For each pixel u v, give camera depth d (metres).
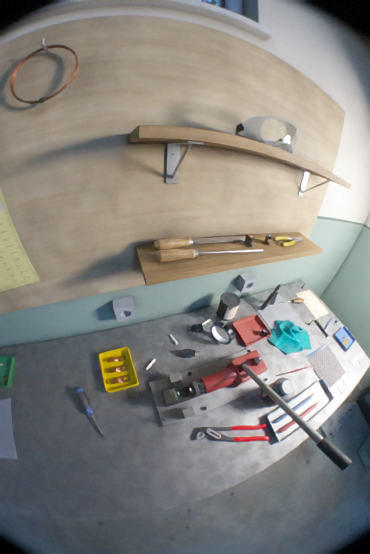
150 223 0.459
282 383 0.467
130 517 0.477
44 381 0.508
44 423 0.389
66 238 0.396
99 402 0.498
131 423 0.460
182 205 0.453
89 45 0.096
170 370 0.618
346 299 1.283
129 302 0.623
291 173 0.471
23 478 0.194
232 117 0.311
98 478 0.295
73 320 0.626
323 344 0.699
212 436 0.431
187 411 0.467
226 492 0.677
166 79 0.213
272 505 0.515
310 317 0.833
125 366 0.606
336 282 1.377
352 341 0.695
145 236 0.481
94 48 0.107
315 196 0.575
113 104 0.227
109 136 0.276
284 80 0.227
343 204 0.707
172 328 0.759
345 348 0.653
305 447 0.865
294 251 0.544
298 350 0.681
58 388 0.502
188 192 0.432
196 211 0.480
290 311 0.858
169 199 0.430
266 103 0.287
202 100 0.267
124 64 0.162
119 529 0.365
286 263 0.871
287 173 0.468
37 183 0.278
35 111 0.166
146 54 0.154
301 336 0.736
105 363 0.608
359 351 0.646
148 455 0.384
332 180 0.358
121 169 0.338
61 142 0.243
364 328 1.091
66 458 0.320
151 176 0.373
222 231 0.559
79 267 0.467
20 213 0.300
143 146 0.317
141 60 0.164
